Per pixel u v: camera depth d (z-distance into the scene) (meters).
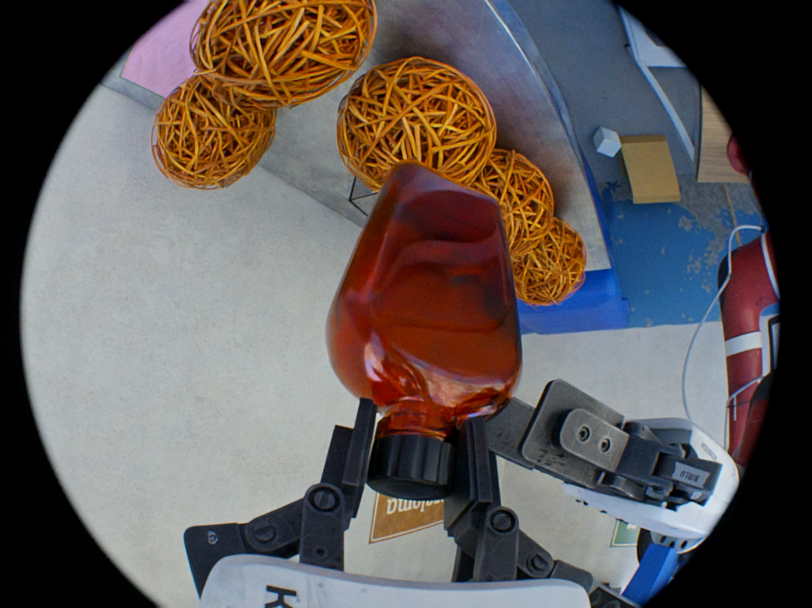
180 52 0.316
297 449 0.693
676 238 1.282
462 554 0.099
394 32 0.328
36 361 0.277
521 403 0.175
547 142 0.484
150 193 0.465
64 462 0.287
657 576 0.109
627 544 1.014
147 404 0.451
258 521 0.081
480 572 0.076
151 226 0.473
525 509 1.414
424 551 1.019
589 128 1.276
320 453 0.740
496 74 0.375
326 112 0.491
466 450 0.117
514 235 0.468
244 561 0.056
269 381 0.659
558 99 0.989
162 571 0.374
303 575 0.057
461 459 0.119
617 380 1.346
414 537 0.981
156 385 0.470
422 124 0.315
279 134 0.546
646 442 0.100
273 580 0.054
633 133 1.190
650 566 0.121
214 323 0.574
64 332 0.332
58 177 0.297
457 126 0.332
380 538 0.853
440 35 0.325
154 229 0.478
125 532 0.346
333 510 0.089
